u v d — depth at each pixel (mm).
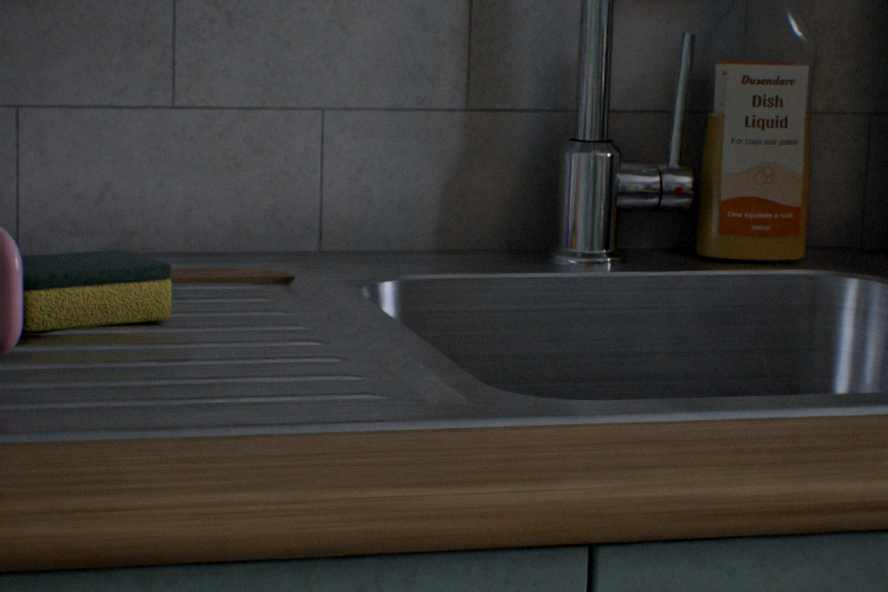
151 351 1199
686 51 1505
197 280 1410
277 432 1009
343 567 945
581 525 950
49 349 1192
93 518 892
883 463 997
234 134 1477
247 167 1484
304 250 1505
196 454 967
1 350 1053
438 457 977
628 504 955
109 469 937
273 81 1478
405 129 1509
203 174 1477
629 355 1482
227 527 906
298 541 916
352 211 1510
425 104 1510
